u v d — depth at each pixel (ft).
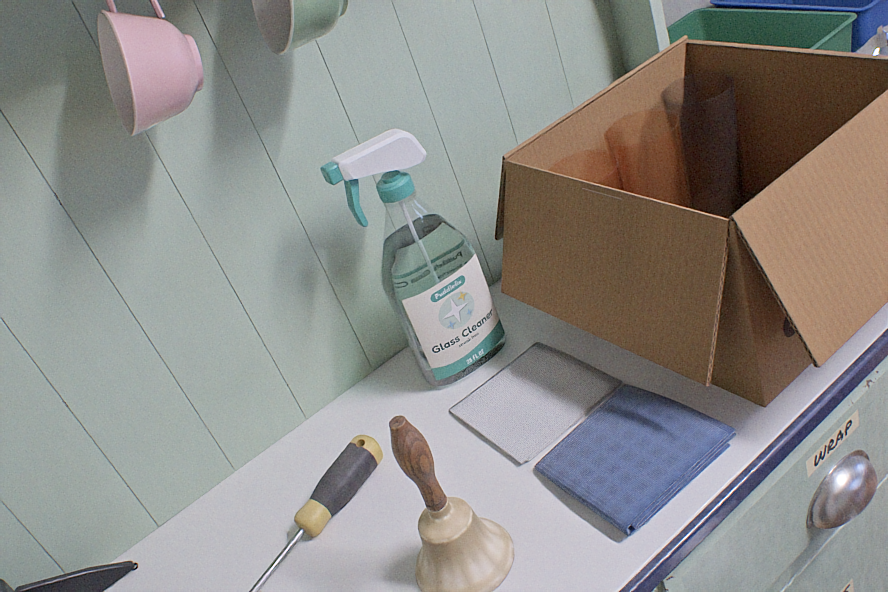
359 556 2.405
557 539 2.237
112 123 2.344
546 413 2.610
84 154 2.325
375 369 3.097
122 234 2.444
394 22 2.749
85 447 2.557
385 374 3.058
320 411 3.004
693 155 3.231
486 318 2.850
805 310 2.108
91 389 2.519
